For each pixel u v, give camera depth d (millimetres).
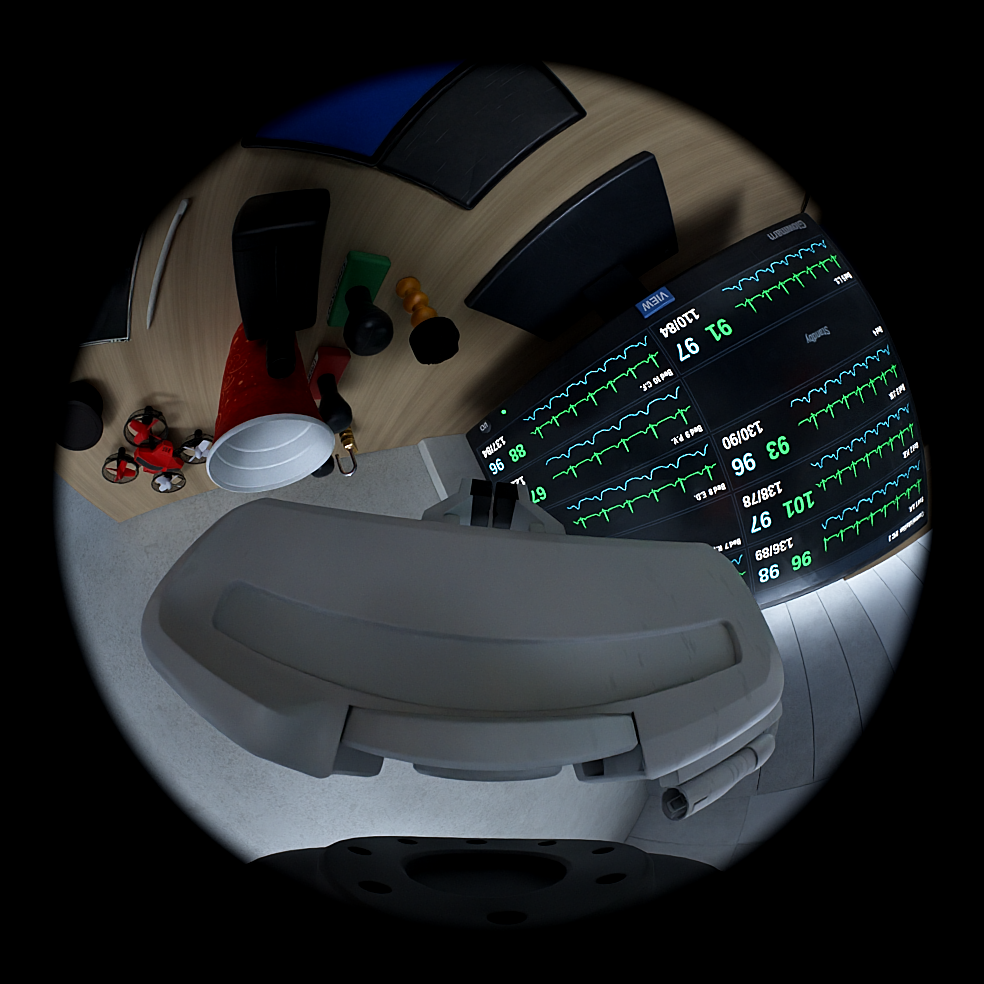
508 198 99
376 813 170
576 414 230
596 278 198
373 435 367
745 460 140
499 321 245
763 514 136
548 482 269
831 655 404
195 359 86
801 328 72
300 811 107
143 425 67
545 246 144
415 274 145
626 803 462
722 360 132
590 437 227
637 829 389
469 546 71
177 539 168
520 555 70
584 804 376
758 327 100
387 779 217
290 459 144
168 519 162
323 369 175
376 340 122
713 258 99
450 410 416
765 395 115
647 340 167
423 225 105
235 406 80
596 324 314
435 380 310
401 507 428
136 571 104
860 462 58
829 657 409
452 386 344
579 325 305
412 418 380
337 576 55
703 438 161
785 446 113
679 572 69
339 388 229
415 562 63
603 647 50
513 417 277
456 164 64
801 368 85
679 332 147
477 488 115
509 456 293
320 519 70
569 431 239
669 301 140
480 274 170
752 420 129
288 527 64
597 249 155
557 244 144
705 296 120
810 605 815
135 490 100
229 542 52
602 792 430
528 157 65
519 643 50
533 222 125
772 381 108
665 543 82
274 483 137
